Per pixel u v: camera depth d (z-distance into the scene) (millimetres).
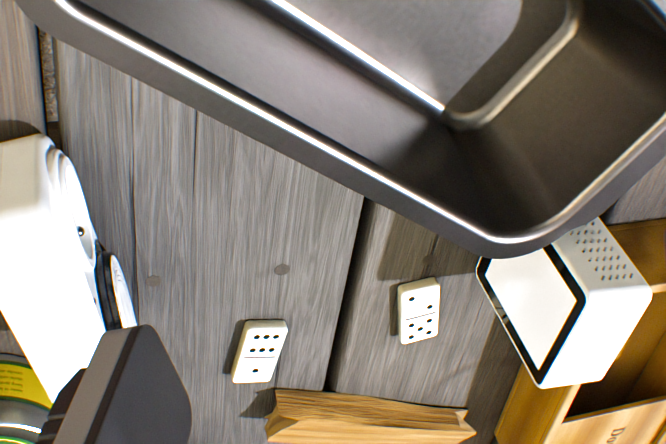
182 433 129
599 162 345
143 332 122
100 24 236
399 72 360
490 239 349
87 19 233
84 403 109
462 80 372
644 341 571
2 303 297
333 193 401
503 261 435
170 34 257
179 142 356
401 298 459
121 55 244
